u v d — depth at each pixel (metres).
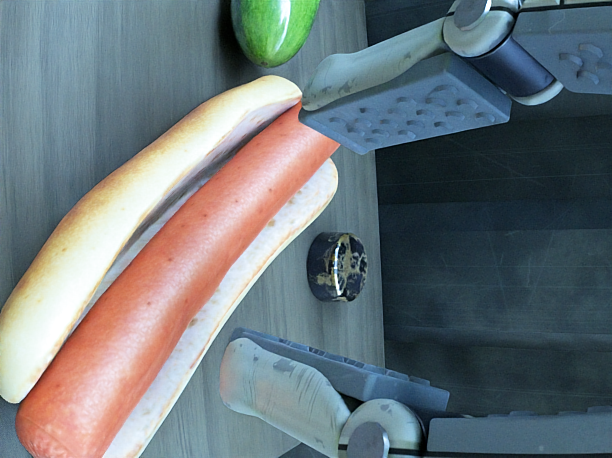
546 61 0.070
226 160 0.179
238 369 0.088
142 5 0.162
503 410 0.281
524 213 0.261
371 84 0.089
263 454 0.206
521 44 0.069
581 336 0.243
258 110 0.156
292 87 0.165
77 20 0.143
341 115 0.098
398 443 0.059
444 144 0.288
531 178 0.266
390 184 0.306
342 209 0.257
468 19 0.073
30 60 0.131
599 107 0.242
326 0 0.250
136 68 0.161
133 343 0.114
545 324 0.250
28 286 0.107
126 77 0.158
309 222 0.172
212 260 0.135
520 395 0.275
